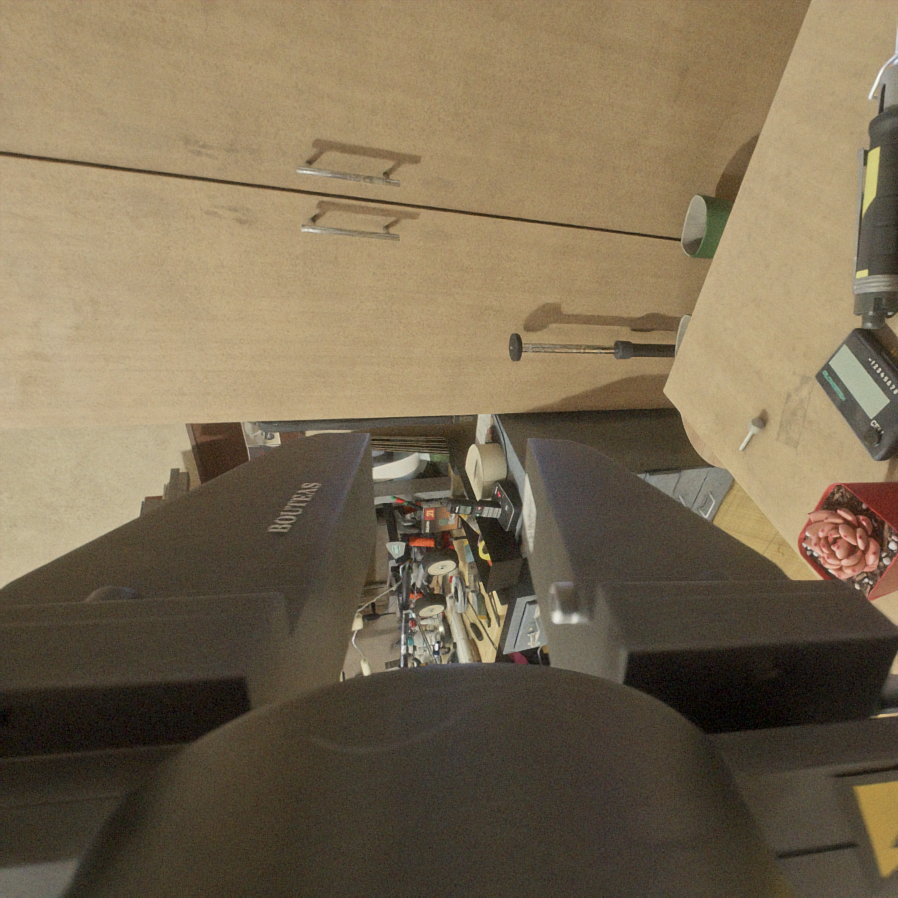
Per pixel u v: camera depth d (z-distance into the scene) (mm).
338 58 912
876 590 355
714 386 565
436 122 1023
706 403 579
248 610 57
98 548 76
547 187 1176
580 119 1112
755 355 511
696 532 100
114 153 886
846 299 423
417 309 1241
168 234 978
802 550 403
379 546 2213
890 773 57
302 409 1300
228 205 982
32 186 870
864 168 400
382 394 1352
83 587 68
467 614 1853
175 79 857
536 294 1326
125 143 883
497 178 1127
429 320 1269
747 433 530
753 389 518
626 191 1247
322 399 1302
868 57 390
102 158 885
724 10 1080
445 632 2095
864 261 378
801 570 1545
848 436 433
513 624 1631
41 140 845
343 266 1122
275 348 1181
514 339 1309
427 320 1267
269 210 1010
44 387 1066
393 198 1079
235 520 86
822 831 60
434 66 967
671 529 99
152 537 80
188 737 51
